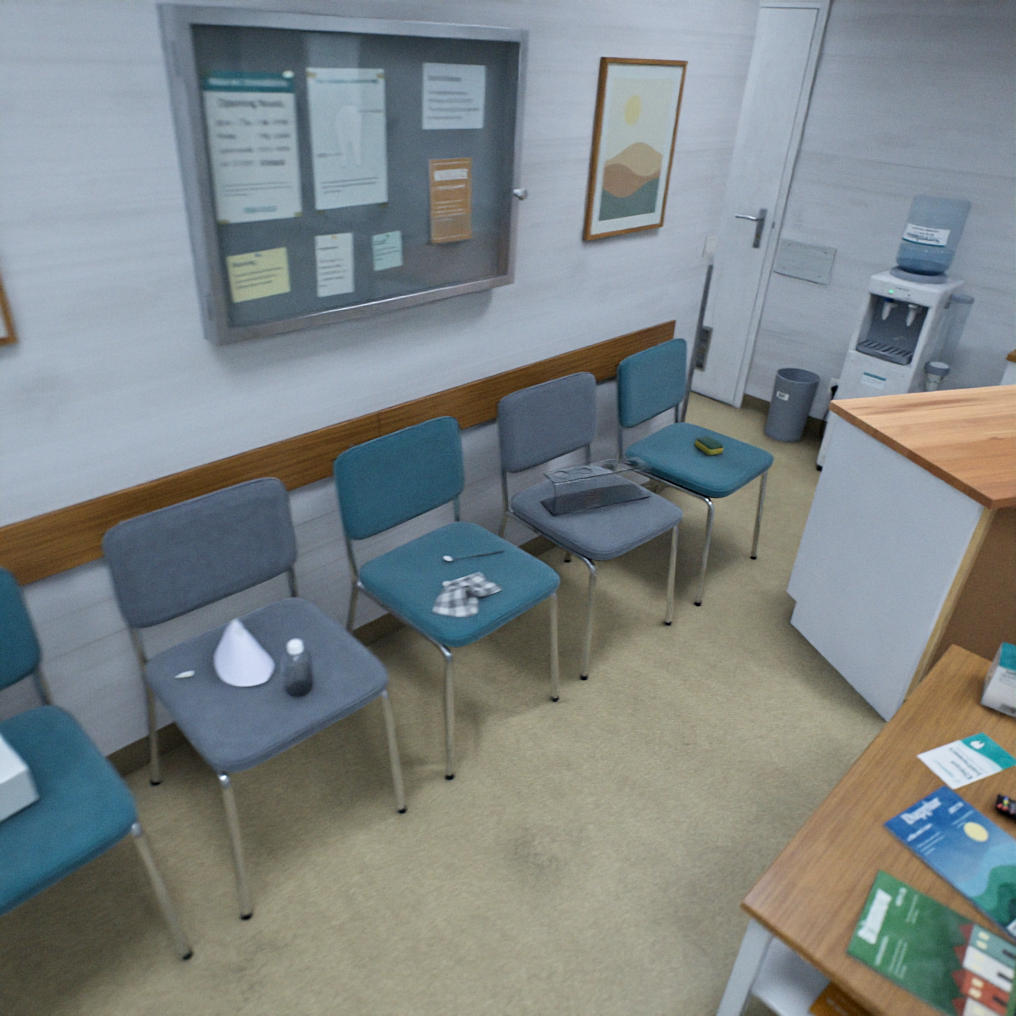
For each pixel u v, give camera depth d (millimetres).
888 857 1562
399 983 1743
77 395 1690
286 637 1980
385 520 2259
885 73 3573
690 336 3380
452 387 2484
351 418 2246
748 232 4263
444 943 1825
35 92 1428
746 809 2192
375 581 2196
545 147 2358
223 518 1909
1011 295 3506
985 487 2079
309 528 2298
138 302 1703
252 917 1854
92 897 1876
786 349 4337
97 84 1491
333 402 2178
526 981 1761
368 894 1919
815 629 2795
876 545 2465
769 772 2310
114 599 1945
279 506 2005
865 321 3637
